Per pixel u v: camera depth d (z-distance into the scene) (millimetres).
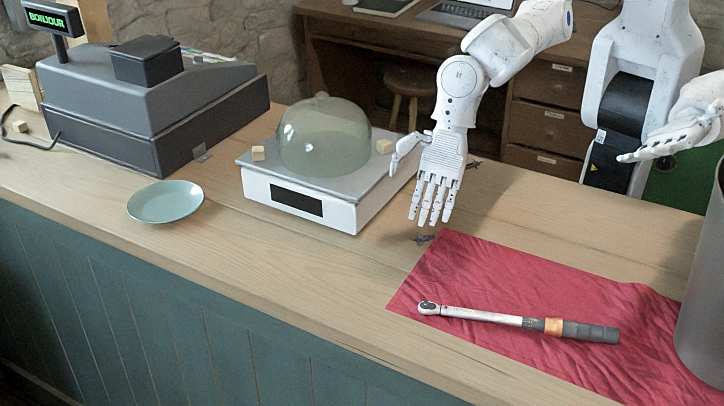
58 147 1518
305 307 1070
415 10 2747
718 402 902
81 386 1837
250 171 1269
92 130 1430
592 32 2505
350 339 1026
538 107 2514
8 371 2050
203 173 1414
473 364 966
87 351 1685
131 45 1336
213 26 2529
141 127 1349
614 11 2696
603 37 1432
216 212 1294
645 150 990
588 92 1505
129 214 1257
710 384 921
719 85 1032
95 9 1726
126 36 2174
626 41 1399
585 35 2481
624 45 1407
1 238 1602
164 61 1327
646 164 1535
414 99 2898
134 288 1377
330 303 1077
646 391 919
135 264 1288
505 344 996
